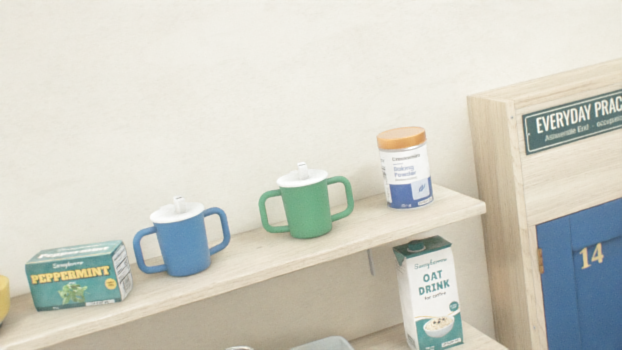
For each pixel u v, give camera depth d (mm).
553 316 1606
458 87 1589
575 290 1615
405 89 1547
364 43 1500
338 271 1561
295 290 1534
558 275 1593
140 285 1297
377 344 1558
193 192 1429
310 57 1466
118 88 1352
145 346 1444
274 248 1361
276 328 1533
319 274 1547
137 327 1433
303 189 1349
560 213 1569
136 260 1288
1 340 1174
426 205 1437
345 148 1522
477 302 1692
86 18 1314
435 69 1564
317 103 1486
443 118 1588
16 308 1289
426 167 1431
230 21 1402
